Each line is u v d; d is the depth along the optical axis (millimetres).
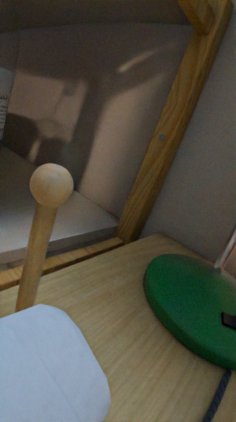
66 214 345
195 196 328
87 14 360
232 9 247
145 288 200
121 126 391
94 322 151
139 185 340
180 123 296
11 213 288
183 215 343
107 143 414
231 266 308
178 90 287
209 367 144
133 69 363
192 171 327
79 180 469
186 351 152
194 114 314
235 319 165
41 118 523
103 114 412
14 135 604
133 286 203
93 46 407
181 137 320
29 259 67
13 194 345
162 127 307
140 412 103
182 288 190
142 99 361
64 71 461
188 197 335
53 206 61
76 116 454
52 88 490
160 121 308
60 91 475
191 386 126
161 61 332
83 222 340
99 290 183
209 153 309
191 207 334
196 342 150
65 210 358
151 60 341
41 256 68
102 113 413
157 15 295
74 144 466
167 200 356
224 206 305
